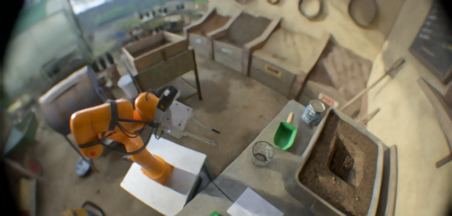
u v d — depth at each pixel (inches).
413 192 8.87
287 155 23.40
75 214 23.47
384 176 16.19
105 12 357.51
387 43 42.11
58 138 52.79
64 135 30.76
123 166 49.23
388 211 10.76
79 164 43.63
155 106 15.82
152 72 46.19
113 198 39.36
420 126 12.67
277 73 75.72
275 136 24.62
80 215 25.18
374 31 47.50
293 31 84.15
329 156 18.59
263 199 18.50
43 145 46.83
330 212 13.40
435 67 10.28
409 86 19.39
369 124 35.68
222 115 70.62
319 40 69.26
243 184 20.10
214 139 61.30
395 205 10.78
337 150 20.33
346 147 20.12
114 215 35.06
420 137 11.89
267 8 85.92
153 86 49.70
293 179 16.47
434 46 10.50
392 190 12.45
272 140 25.48
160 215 38.68
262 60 77.82
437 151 7.52
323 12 62.67
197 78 66.85
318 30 71.99
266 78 83.72
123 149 54.71
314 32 74.68
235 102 77.04
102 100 39.01
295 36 82.56
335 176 16.19
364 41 54.89
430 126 10.24
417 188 8.52
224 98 79.00
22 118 33.55
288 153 23.66
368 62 57.42
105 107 11.90
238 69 96.52
